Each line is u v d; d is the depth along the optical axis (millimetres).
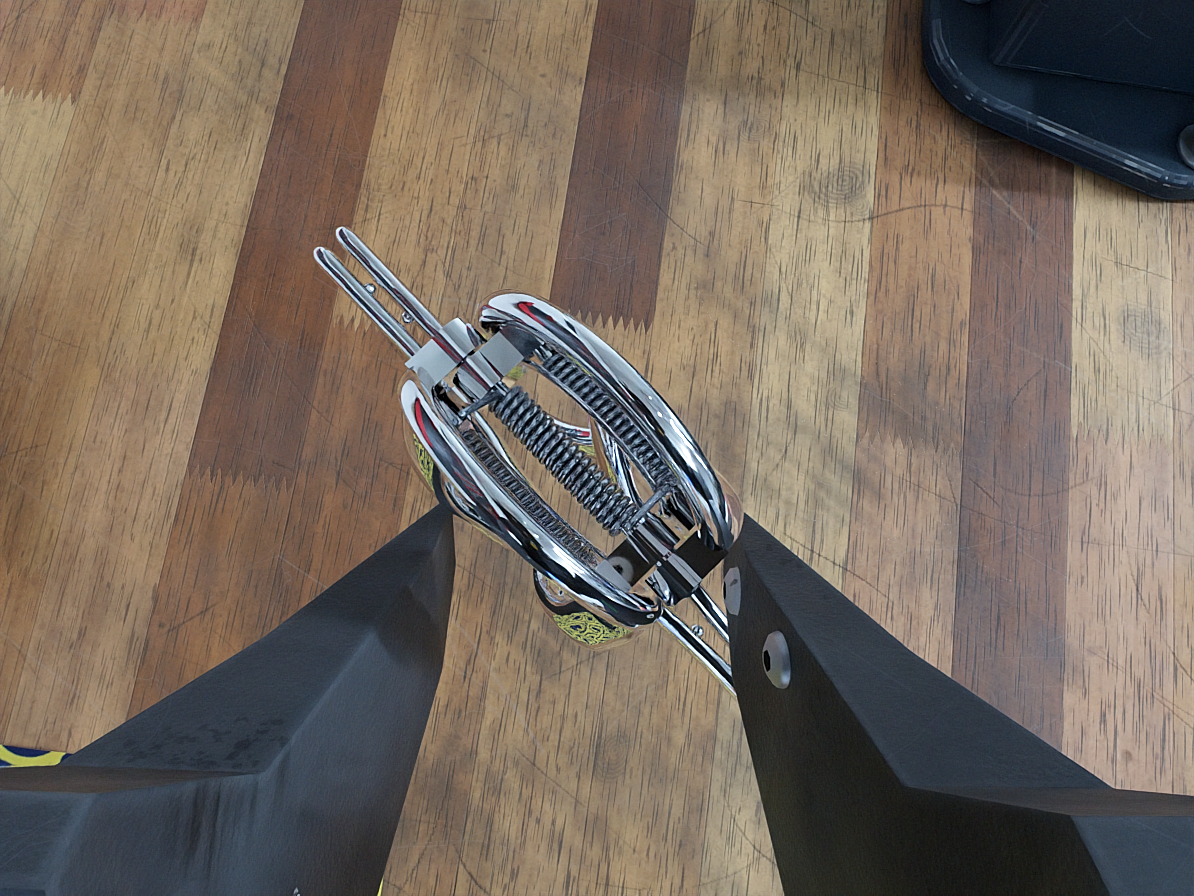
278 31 400
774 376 369
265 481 355
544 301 83
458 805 330
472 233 381
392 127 391
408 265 377
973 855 62
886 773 75
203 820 63
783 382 369
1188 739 341
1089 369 373
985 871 60
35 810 50
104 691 336
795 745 96
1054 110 382
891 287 379
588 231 382
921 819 69
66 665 338
